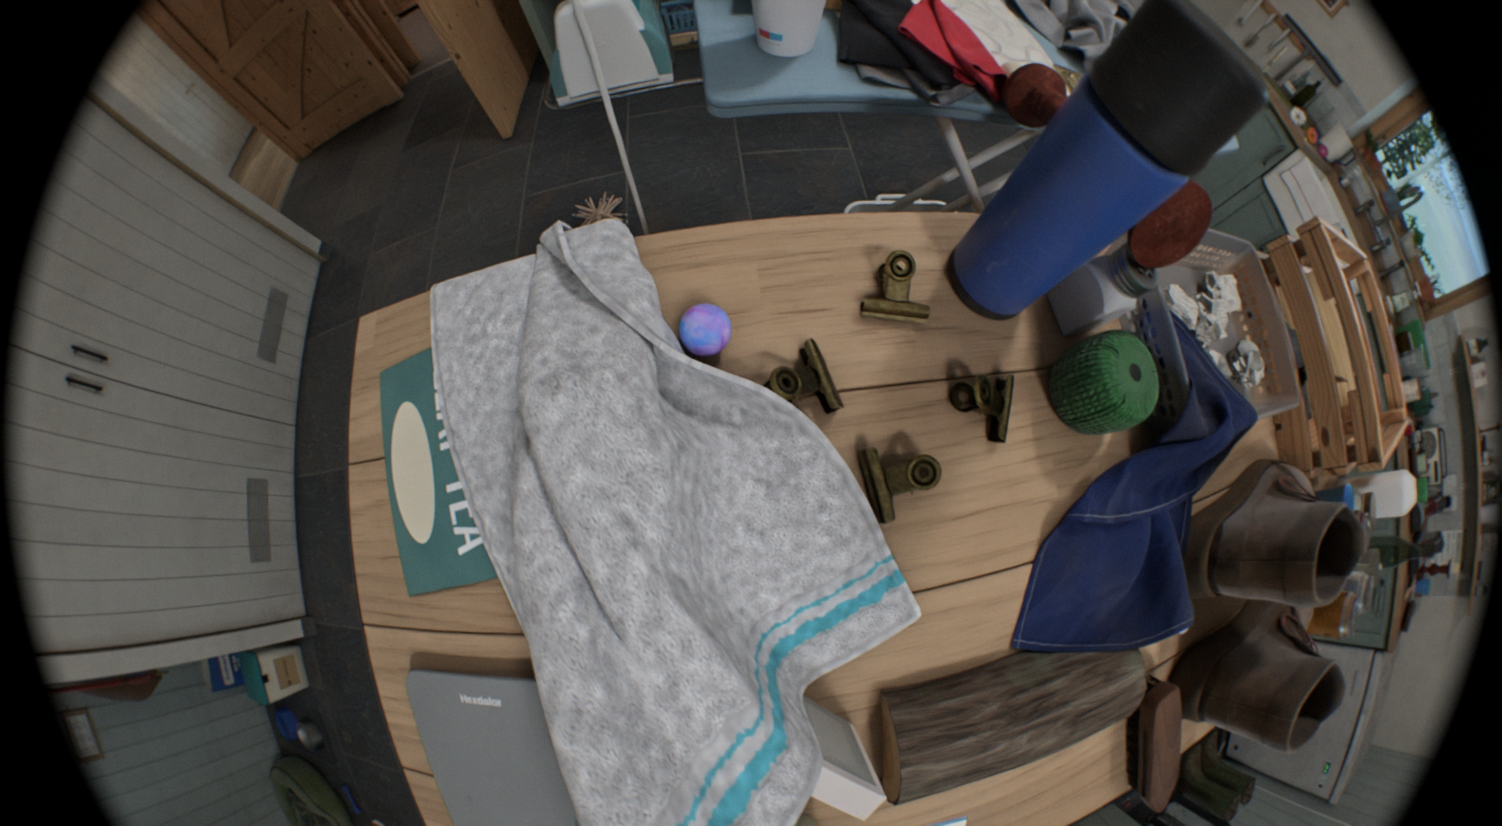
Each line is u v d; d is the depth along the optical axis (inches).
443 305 11.97
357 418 11.77
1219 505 10.56
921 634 10.92
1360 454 6.22
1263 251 33.46
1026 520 11.36
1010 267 9.56
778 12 10.80
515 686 9.97
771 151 52.34
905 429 11.73
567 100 12.62
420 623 10.81
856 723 10.55
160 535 17.83
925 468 11.47
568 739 4.88
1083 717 8.65
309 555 43.91
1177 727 8.48
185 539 22.10
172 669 19.65
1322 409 8.54
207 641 21.23
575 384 7.36
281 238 39.88
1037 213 7.68
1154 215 7.02
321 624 42.37
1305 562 5.32
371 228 51.72
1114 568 10.95
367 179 53.66
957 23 12.41
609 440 7.28
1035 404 11.86
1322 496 8.93
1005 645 10.82
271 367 40.98
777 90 12.71
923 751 8.80
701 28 13.39
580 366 8.12
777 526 10.51
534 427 6.96
